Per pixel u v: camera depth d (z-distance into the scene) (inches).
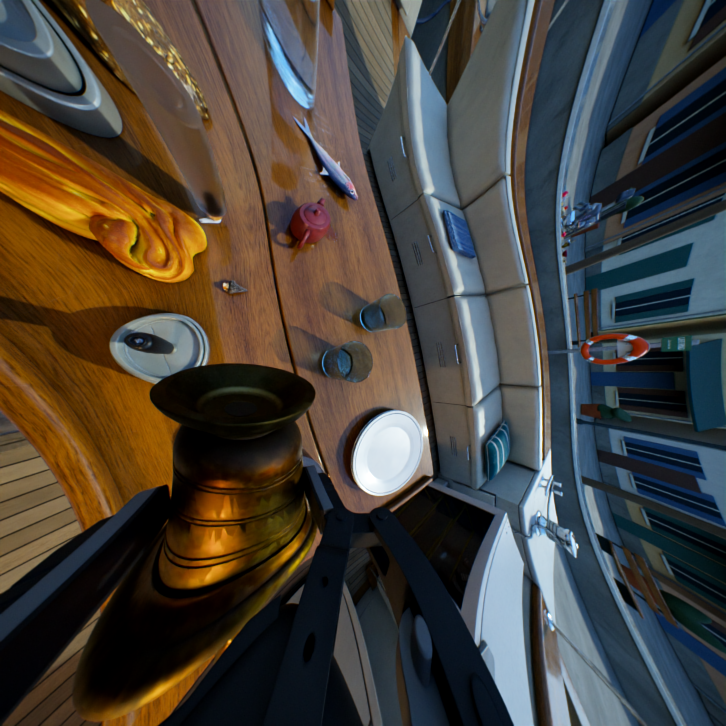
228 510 2.92
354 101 55.57
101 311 11.05
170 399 2.58
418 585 2.35
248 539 3.16
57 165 9.94
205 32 15.08
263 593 3.30
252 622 2.04
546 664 42.60
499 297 55.46
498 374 61.30
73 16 11.82
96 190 10.24
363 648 31.52
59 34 11.37
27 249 10.48
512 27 42.45
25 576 2.63
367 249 22.38
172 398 2.70
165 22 13.84
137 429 11.56
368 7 59.16
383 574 2.94
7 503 25.67
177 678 2.90
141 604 3.15
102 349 11.00
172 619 3.02
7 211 10.47
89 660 3.02
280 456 3.48
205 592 3.07
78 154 10.45
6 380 9.67
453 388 58.46
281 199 16.86
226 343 14.84
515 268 48.23
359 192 21.95
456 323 51.77
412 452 24.36
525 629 44.94
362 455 20.43
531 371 51.91
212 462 2.79
